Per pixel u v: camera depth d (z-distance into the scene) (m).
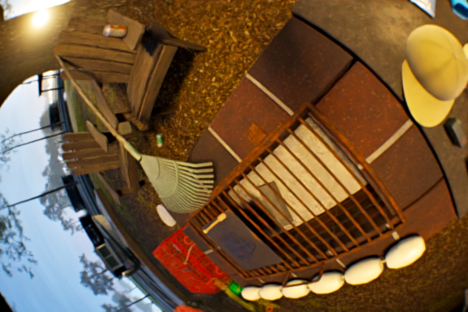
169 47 0.771
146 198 2.209
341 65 0.318
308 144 0.707
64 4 0.559
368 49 0.268
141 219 2.702
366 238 0.359
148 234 2.804
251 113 0.472
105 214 4.386
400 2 0.165
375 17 0.226
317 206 0.755
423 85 0.199
